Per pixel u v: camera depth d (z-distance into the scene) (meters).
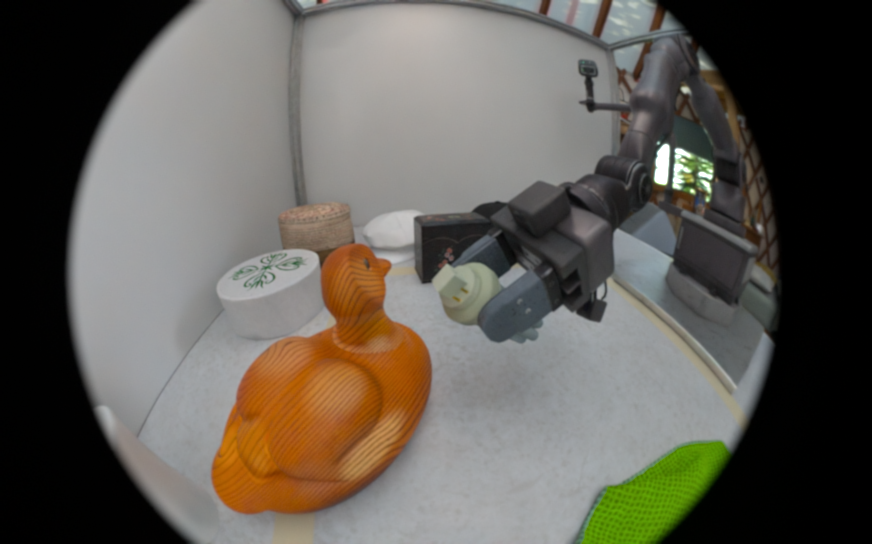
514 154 0.750
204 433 0.148
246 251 0.457
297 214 0.464
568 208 0.150
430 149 0.728
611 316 0.329
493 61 0.592
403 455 0.173
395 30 0.521
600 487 0.112
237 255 0.422
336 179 0.743
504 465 0.158
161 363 0.186
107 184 0.086
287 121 0.598
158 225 0.200
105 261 0.100
